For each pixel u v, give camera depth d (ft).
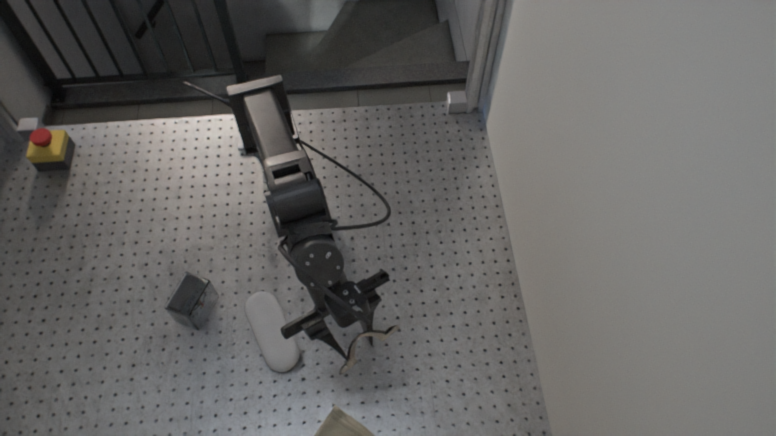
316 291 2.779
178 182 4.309
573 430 3.068
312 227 2.589
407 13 11.253
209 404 3.533
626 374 2.385
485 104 4.543
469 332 3.757
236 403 3.536
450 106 4.557
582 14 2.568
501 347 3.709
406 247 4.053
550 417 3.450
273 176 2.719
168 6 7.236
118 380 3.627
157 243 4.063
